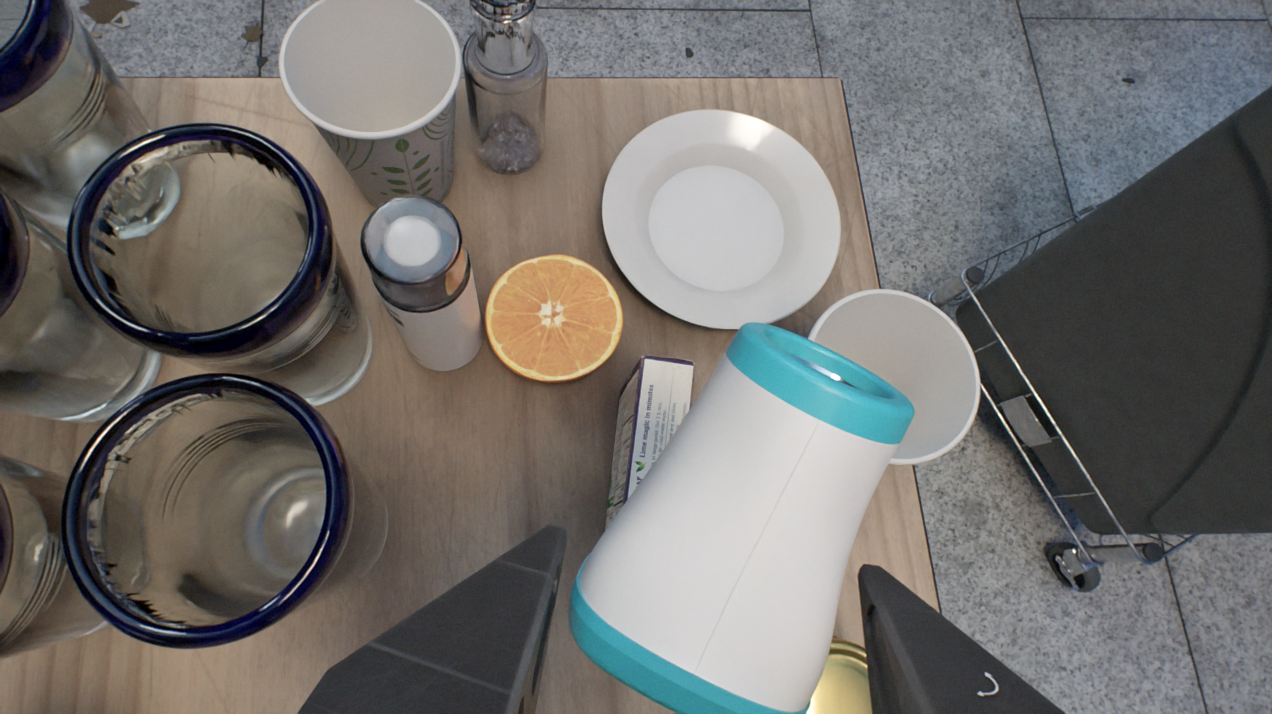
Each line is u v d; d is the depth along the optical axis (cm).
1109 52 165.3
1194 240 84.5
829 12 159.7
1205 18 171.2
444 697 10.3
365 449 41.3
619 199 45.1
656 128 46.5
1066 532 133.5
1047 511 134.1
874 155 151.0
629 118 48.9
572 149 47.8
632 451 35.6
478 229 45.6
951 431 34.5
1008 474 135.3
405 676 10.6
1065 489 121.0
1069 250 101.1
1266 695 129.3
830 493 13.0
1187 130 161.7
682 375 36.9
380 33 39.0
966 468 134.7
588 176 47.4
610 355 40.9
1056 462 120.0
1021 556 131.3
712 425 13.8
